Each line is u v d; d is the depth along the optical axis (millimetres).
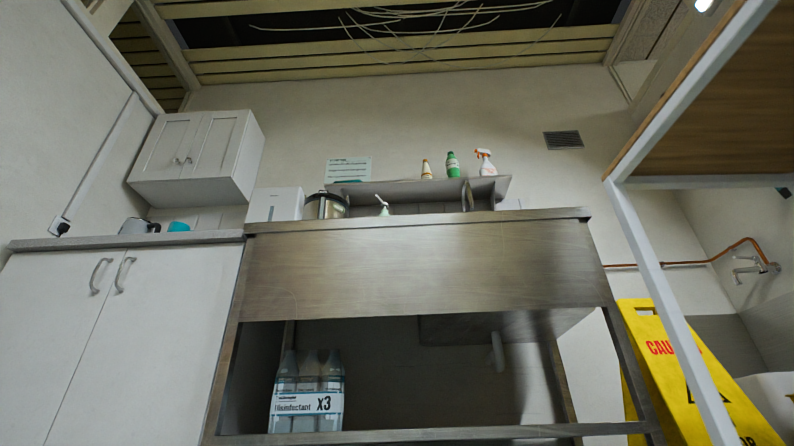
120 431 1033
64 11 1667
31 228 1477
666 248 1870
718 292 1734
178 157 2016
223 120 2176
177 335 1175
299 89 2704
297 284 1182
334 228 1285
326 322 1743
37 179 1510
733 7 506
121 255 1347
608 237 1920
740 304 1662
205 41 2603
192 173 1948
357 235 1272
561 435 938
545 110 2462
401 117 2490
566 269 1167
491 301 1121
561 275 1157
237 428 1233
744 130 700
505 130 2378
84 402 1079
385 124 2460
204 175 1935
